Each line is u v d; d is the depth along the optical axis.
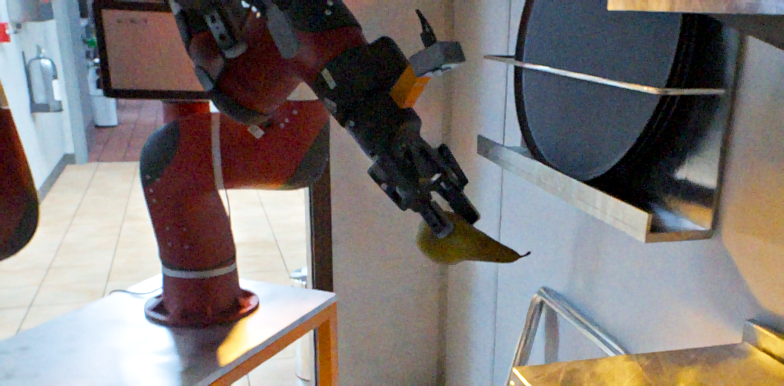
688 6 0.845
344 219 2.689
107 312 1.537
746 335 1.251
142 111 10.484
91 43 8.500
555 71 1.581
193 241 1.470
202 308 1.511
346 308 2.792
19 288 4.173
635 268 1.603
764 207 1.228
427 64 0.845
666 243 1.490
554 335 2.003
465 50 2.488
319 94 0.905
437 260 0.901
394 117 0.879
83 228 5.255
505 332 2.334
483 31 2.325
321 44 0.883
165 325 1.485
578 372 1.114
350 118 0.890
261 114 0.973
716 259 1.350
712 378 1.112
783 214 1.190
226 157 1.359
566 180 1.568
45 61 5.706
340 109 0.891
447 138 2.709
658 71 1.373
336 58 0.882
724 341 1.346
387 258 2.781
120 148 7.969
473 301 2.594
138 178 6.722
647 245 1.554
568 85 1.685
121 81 1.400
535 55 1.850
